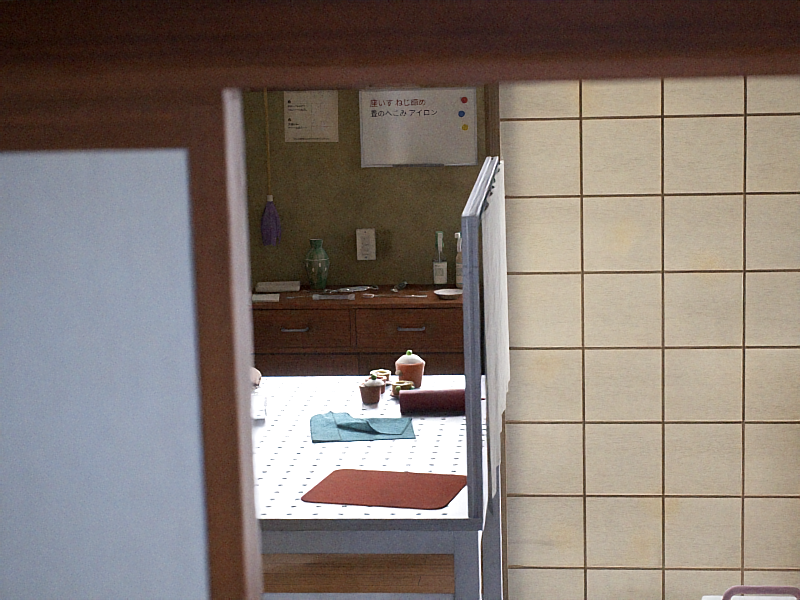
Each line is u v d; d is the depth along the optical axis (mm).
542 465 4646
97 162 1102
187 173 1097
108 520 1143
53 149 1103
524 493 4661
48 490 1144
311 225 6637
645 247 4515
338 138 6567
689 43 1012
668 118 4452
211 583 1140
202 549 1139
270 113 6580
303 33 1036
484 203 3501
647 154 4474
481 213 3336
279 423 4023
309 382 4462
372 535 3266
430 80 1056
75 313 1121
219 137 1089
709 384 4558
